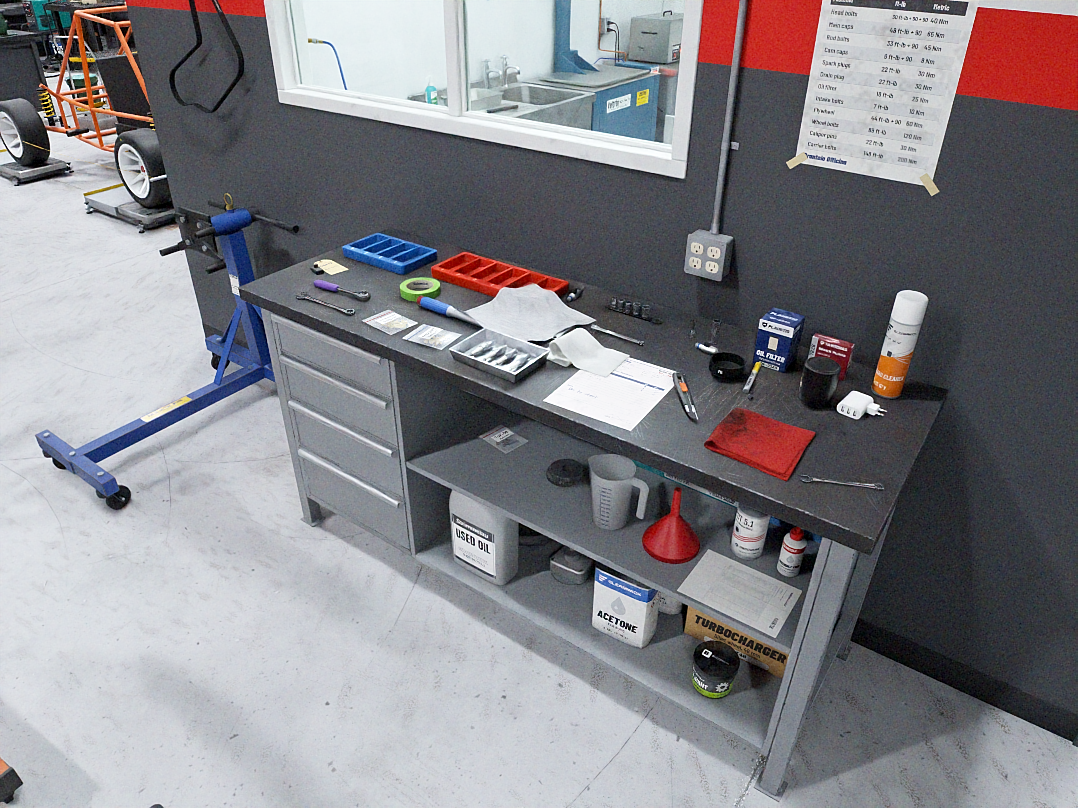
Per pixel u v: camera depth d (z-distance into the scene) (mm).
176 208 3455
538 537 2383
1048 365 1622
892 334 1648
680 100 1846
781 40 1656
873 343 1833
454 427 2305
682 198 1964
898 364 1668
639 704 2078
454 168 2372
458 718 2037
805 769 1915
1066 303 1551
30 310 4117
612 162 2031
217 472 2927
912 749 1959
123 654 2197
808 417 1651
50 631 2262
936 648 2100
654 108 5393
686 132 1873
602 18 5491
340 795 1851
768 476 1477
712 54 1757
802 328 1811
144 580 2446
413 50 4171
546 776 1899
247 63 2730
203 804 1823
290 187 2895
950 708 2063
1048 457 1704
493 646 2242
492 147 2250
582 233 2196
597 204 2123
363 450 2264
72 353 3711
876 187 1674
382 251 2359
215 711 2043
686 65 1799
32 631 2260
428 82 4340
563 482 2062
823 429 1613
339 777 1890
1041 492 1747
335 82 3823
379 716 2040
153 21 2952
